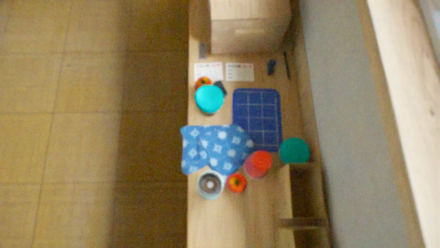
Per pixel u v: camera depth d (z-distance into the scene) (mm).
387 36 558
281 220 930
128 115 1876
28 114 1866
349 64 685
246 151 964
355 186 666
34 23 2089
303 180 957
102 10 2135
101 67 1984
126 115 1876
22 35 2055
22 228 1645
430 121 503
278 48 1105
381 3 583
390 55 544
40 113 1870
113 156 1789
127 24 2100
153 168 1770
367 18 588
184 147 1011
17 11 2120
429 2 564
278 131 1024
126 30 2083
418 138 492
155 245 1632
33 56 2002
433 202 458
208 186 829
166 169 1770
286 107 1056
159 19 2118
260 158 880
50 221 1661
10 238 1627
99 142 1816
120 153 1796
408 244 476
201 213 933
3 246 1614
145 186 1735
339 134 745
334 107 773
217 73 1093
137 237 1643
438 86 525
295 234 916
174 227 1664
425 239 440
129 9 2142
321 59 855
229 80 1085
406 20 571
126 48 2035
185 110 1896
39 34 2060
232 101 1057
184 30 2092
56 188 1721
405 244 495
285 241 841
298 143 899
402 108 510
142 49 2035
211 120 1034
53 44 2036
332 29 774
